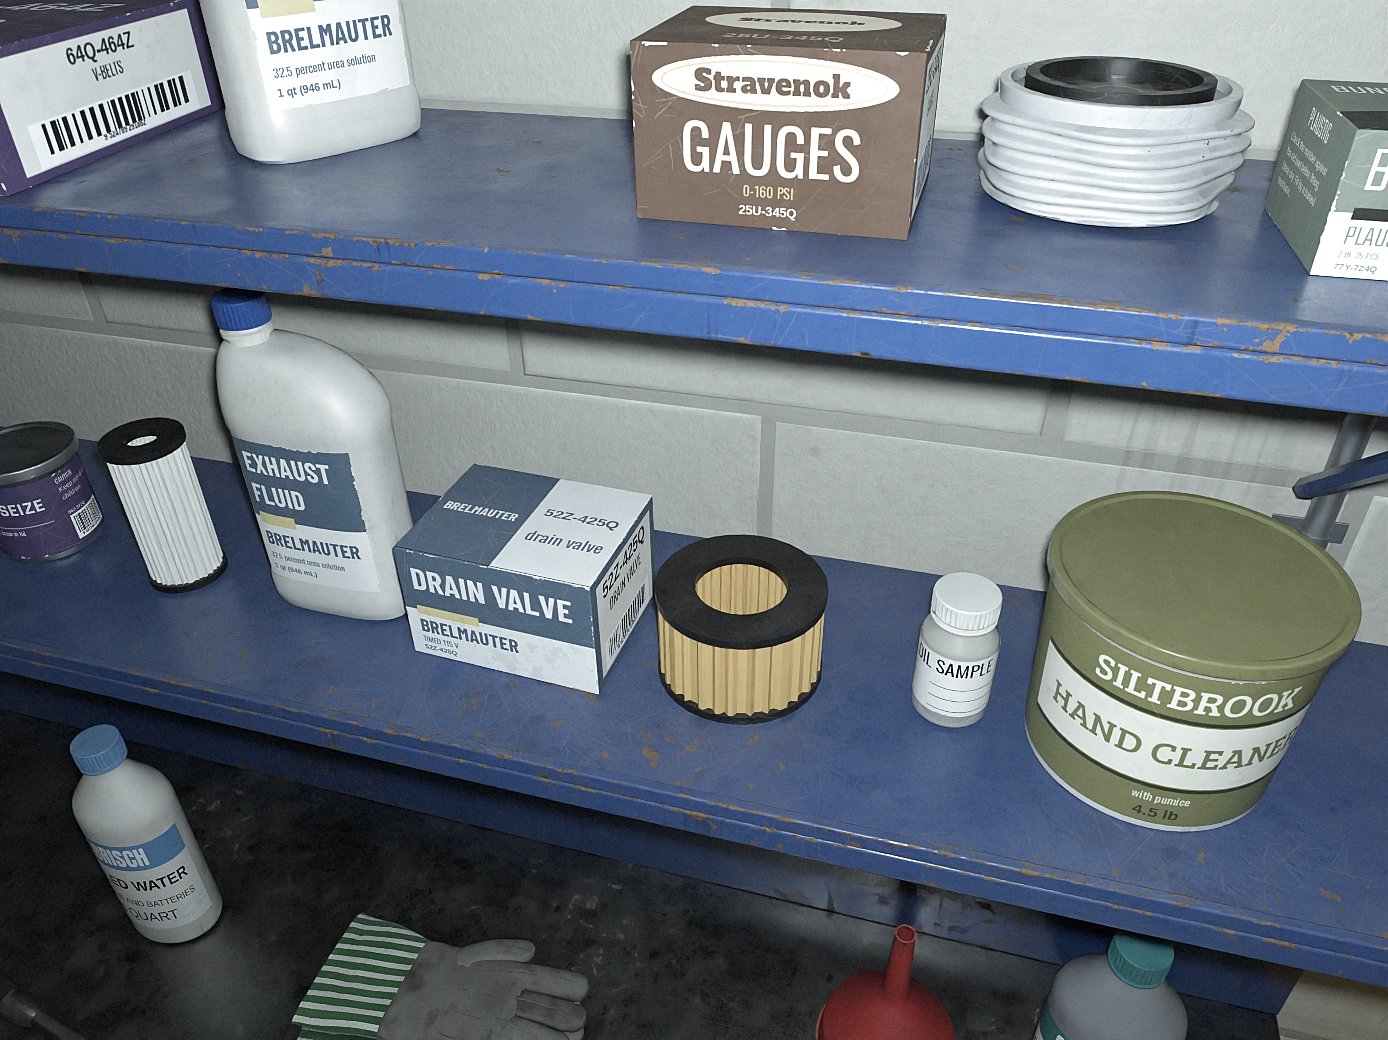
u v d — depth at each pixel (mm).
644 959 987
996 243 466
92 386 968
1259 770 564
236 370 656
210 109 692
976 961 979
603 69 671
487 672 706
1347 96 440
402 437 894
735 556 693
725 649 633
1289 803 604
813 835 587
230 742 1165
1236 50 566
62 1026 914
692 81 457
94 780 902
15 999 928
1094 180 462
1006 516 770
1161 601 549
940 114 627
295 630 745
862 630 736
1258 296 414
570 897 1044
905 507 791
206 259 481
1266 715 532
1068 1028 759
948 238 472
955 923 983
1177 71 500
